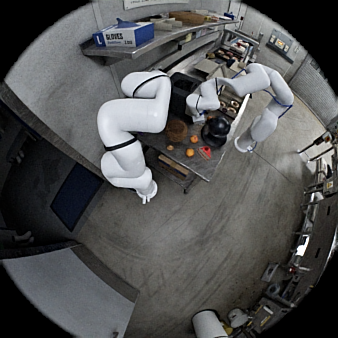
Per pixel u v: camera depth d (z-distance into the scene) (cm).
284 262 137.4
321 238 82.6
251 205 167.2
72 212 163.3
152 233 159.0
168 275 143.3
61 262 90.1
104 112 29.2
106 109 29.2
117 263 146.7
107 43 34.8
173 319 120.1
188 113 89.2
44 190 171.5
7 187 170.0
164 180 177.4
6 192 166.6
